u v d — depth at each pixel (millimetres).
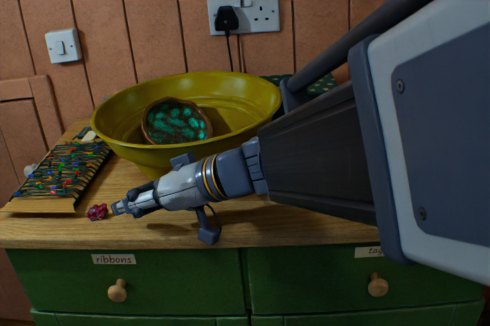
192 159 581
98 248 662
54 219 701
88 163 803
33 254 694
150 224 674
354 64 168
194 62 996
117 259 687
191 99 880
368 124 167
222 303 728
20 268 714
